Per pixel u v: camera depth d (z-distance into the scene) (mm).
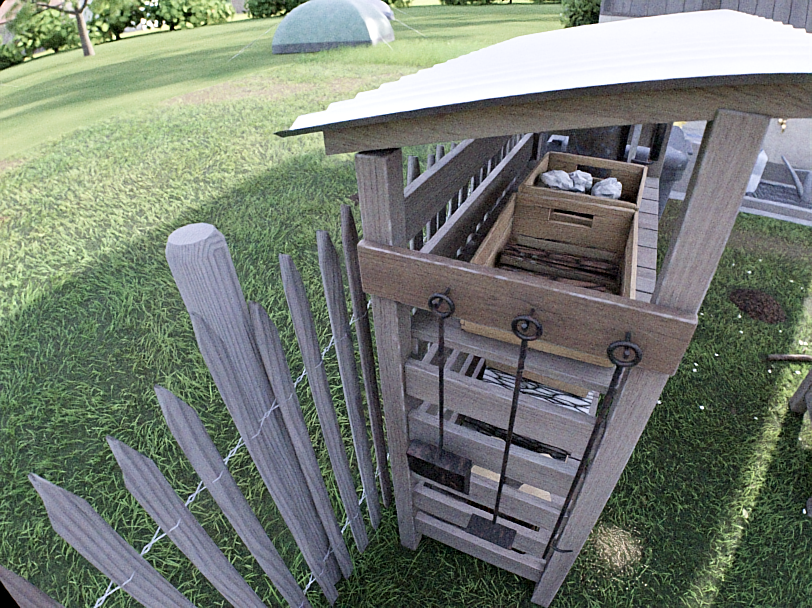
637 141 1234
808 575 1091
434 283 619
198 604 1136
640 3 3124
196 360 1967
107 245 2909
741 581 1126
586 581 1180
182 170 4083
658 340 513
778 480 1378
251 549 725
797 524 1238
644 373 572
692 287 479
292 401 742
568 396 1187
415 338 812
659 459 1491
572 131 1244
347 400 952
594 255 911
